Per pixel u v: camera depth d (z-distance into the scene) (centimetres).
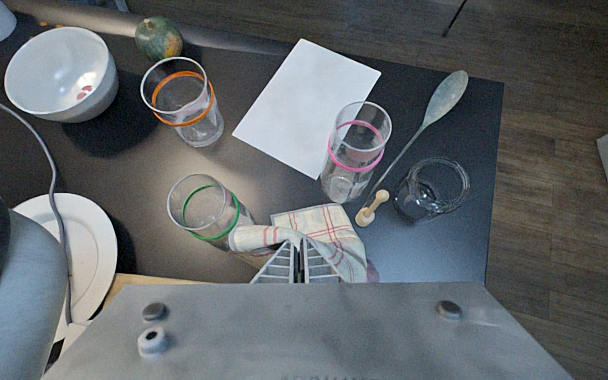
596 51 150.3
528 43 153.8
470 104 41.9
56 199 38.9
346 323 7.3
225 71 45.8
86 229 38.7
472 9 162.3
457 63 152.5
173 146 42.4
